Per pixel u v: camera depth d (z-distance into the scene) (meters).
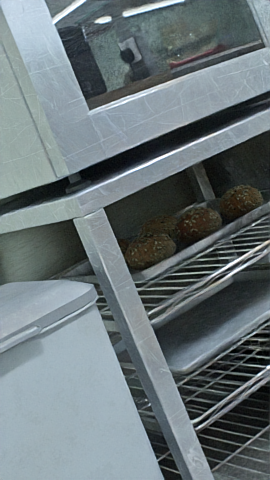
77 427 0.889
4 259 1.565
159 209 1.791
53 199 1.035
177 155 1.024
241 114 1.312
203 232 1.288
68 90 0.959
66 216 0.974
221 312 1.457
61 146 0.948
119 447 0.920
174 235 1.407
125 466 0.924
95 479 0.899
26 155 1.029
